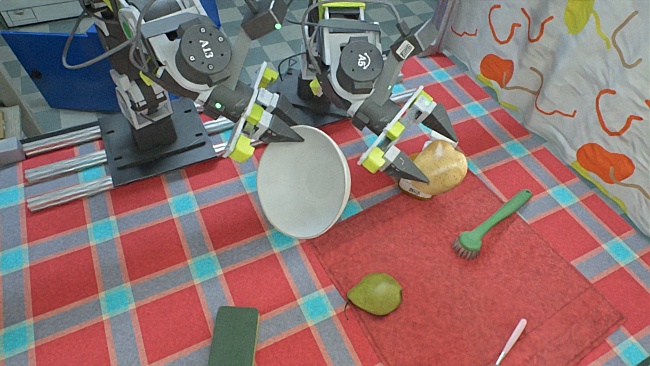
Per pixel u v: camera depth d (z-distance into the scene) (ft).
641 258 2.649
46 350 2.075
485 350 2.208
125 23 1.660
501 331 2.278
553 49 3.019
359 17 2.088
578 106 2.956
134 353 2.094
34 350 2.072
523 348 2.228
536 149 3.210
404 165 1.877
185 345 2.134
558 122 3.136
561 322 2.333
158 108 2.629
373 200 2.797
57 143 2.857
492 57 3.514
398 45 1.620
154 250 2.458
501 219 2.641
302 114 3.156
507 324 2.305
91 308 2.221
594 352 2.252
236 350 2.035
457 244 2.534
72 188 2.616
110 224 2.548
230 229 2.583
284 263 2.461
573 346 2.253
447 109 3.437
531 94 3.309
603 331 2.317
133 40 1.541
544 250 2.625
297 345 2.171
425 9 9.853
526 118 3.345
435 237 2.631
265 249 2.511
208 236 2.541
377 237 2.603
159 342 2.135
